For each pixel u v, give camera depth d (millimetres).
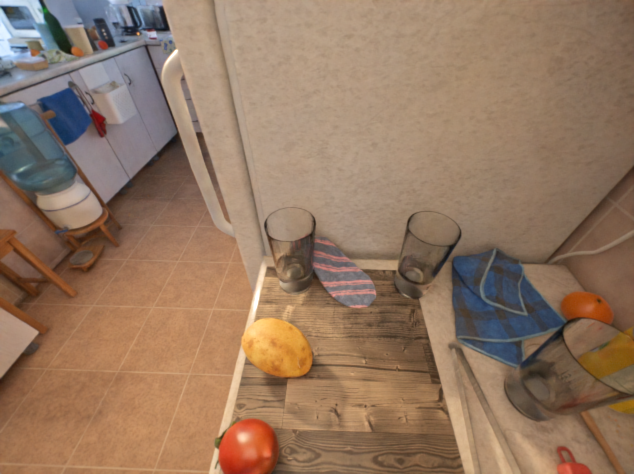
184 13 283
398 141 375
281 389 355
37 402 1126
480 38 291
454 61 306
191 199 2156
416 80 321
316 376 367
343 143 379
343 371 372
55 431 1055
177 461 994
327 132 369
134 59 2184
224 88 336
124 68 2081
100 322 1387
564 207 446
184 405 1123
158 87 2498
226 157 400
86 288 1536
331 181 424
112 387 1170
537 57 301
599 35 286
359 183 425
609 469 301
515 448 314
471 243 512
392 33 290
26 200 1442
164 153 2707
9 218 1403
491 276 451
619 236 432
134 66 2186
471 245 516
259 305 445
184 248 1769
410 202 448
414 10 276
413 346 398
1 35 2614
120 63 2040
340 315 433
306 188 435
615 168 394
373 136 371
